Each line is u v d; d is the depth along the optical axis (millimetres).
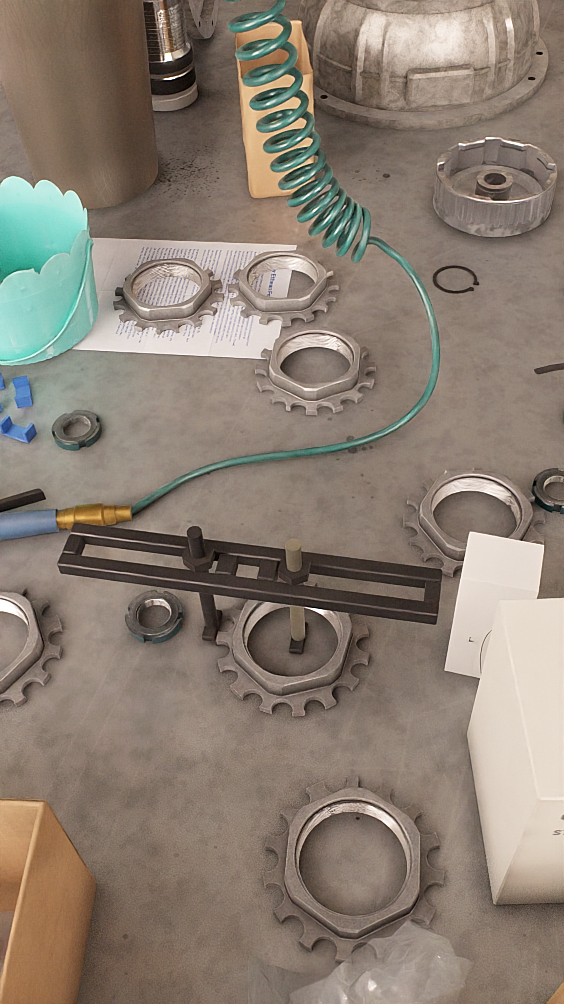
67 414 970
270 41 834
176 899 666
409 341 1034
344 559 727
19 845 609
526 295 1075
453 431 944
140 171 1215
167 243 1170
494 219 1121
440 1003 616
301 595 708
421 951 637
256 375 1010
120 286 1118
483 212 1117
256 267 1103
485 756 659
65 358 1041
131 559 860
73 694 774
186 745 741
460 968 629
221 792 715
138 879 676
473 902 656
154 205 1226
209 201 1226
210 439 952
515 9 1286
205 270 1120
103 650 800
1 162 1312
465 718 745
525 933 641
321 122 1341
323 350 1031
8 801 557
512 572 668
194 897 666
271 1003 621
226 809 706
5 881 670
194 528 708
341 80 1334
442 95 1289
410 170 1252
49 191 1049
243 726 749
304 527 875
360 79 1311
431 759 724
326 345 1026
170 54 1325
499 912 651
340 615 784
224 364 1023
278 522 880
